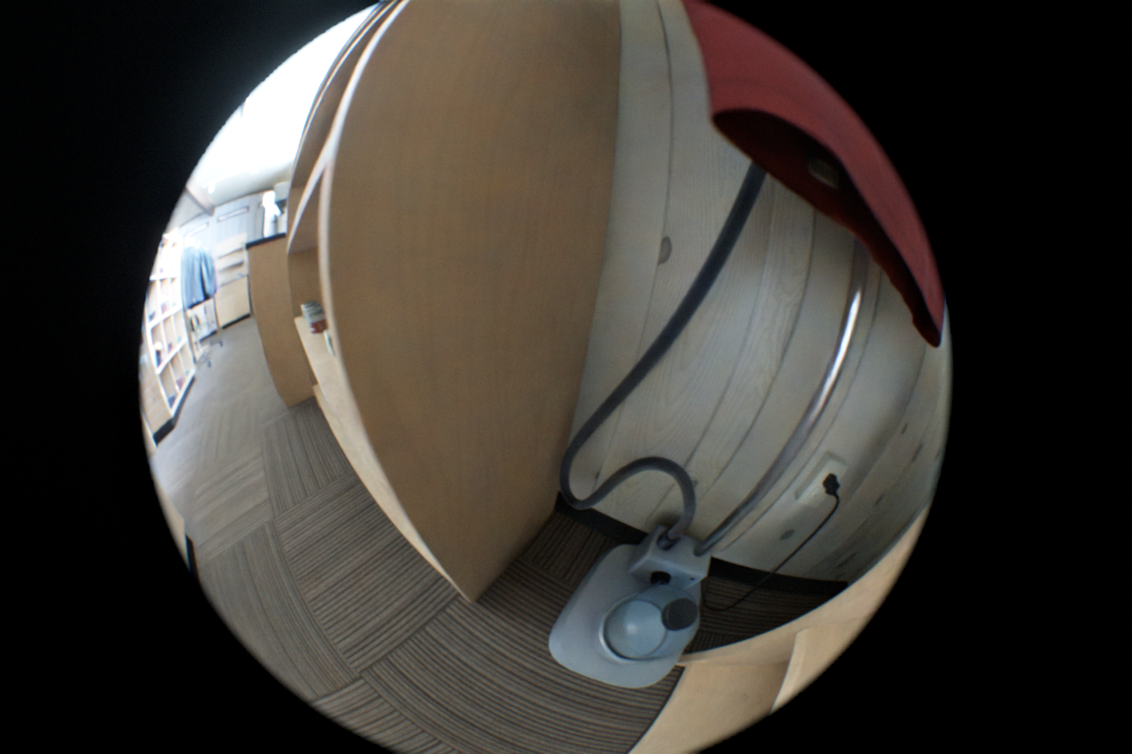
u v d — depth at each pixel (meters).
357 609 0.297
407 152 0.089
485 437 0.264
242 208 1.311
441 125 0.093
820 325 0.213
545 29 0.068
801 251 0.197
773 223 0.210
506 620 0.390
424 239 0.129
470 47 0.056
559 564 0.546
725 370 0.336
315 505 0.511
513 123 0.133
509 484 0.360
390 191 0.095
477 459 0.264
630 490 0.528
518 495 0.409
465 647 0.305
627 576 0.420
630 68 0.180
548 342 0.316
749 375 0.313
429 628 0.327
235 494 0.331
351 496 0.598
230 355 1.151
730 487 0.384
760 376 0.302
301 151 0.236
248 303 2.266
